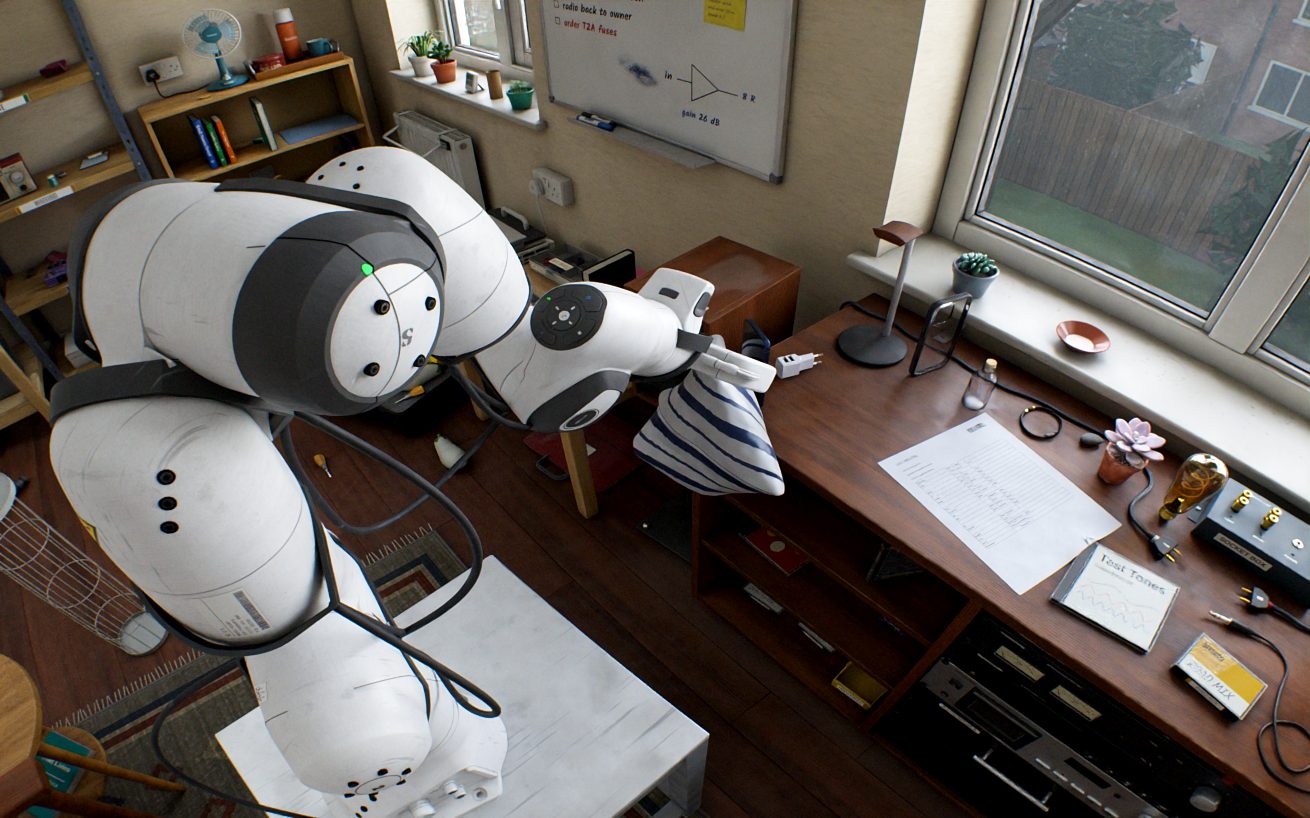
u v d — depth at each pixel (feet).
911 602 3.340
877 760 4.508
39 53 5.685
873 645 3.940
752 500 3.850
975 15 3.238
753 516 3.802
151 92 6.899
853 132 3.728
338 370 0.856
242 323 0.795
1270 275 2.901
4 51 5.391
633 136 5.017
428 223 1.080
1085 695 2.518
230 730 2.273
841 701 4.516
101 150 6.766
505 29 6.670
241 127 7.934
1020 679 2.805
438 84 7.147
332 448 6.814
